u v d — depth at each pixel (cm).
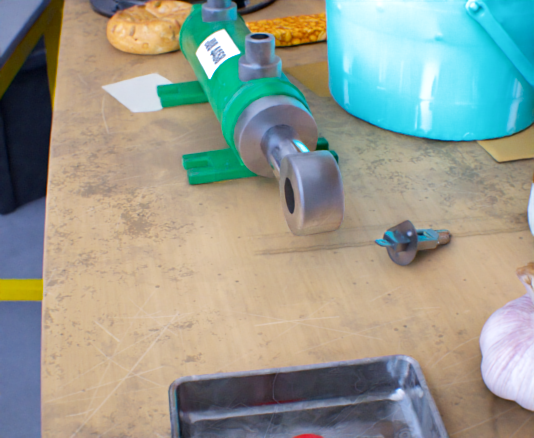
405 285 38.0
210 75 48.0
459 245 40.9
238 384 29.9
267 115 41.7
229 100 43.8
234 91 43.9
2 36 91.3
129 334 34.9
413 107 50.2
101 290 37.6
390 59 49.0
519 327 29.7
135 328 35.3
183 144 50.6
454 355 33.7
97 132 52.2
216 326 35.5
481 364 33.1
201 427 29.8
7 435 140.2
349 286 38.0
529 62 47.3
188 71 61.3
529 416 30.3
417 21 46.4
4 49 87.2
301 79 59.8
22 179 207.6
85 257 40.0
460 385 32.0
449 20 45.6
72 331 35.0
